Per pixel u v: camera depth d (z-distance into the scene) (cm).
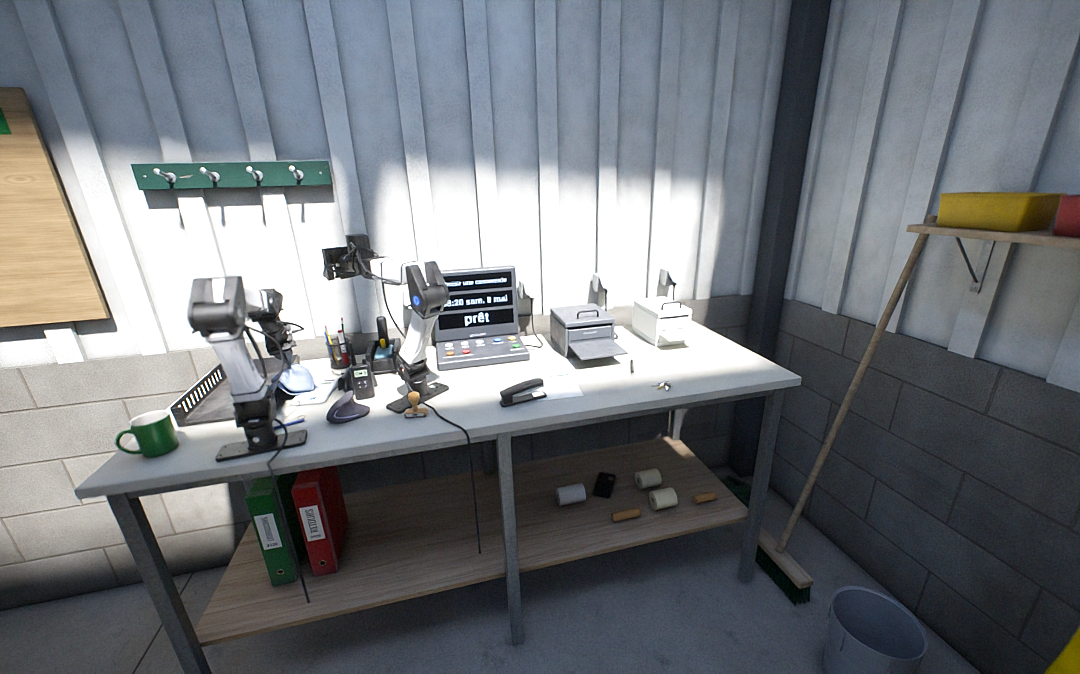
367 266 129.0
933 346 147.5
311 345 172.7
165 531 182.0
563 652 154.3
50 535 171.2
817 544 196.0
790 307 205.8
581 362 162.5
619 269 197.4
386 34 148.4
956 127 136.3
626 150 181.0
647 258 199.1
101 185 140.7
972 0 127.3
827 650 143.0
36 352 152.7
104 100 136.0
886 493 169.5
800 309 200.2
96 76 133.8
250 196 153.6
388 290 175.4
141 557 112.8
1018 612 132.6
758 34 179.2
